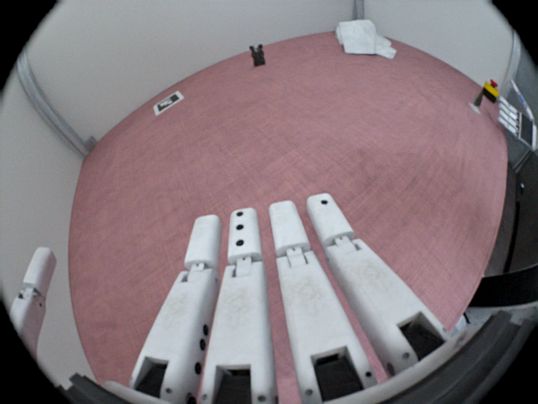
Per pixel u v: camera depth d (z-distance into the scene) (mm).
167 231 204
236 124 290
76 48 172
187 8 314
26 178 130
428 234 152
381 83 311
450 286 118
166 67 430
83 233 230
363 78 327
